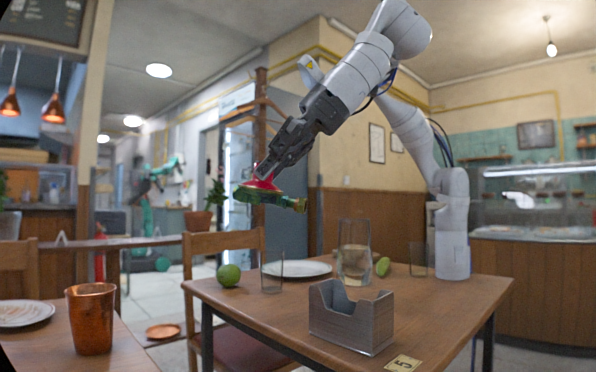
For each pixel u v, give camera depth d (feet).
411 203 13.209
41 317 1.506
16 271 5.760
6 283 5.561
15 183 6.809
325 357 1.418
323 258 3.903
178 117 16.506
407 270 3.201
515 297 5.815
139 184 13.099
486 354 2.628
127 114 19.865
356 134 10.414
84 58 7.312
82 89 7.421
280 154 1.401
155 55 11.757
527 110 11.967
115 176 29.107
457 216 2.755
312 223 9.072
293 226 8.613
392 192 11.945
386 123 11.946
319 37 9.237
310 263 3.339
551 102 11.289
